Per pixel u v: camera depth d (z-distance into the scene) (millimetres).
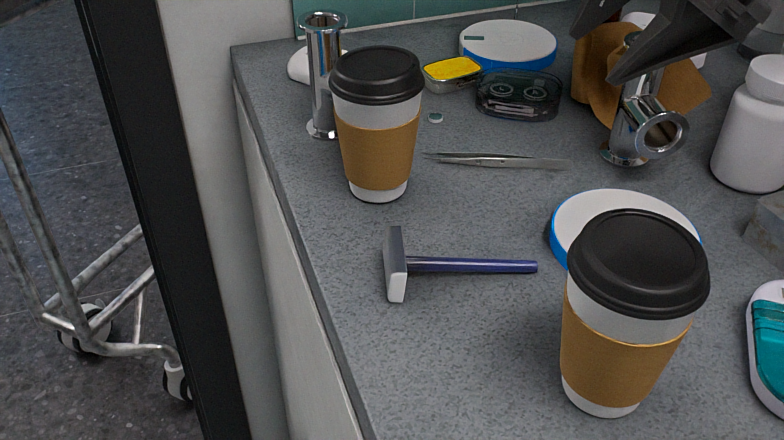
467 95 654
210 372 1011
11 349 1597
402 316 439
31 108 2428
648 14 729
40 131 2313
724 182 539
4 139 1003
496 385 398
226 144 805
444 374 404
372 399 391
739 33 436
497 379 401
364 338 425
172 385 1431
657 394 393
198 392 1047
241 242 899
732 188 541
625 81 486
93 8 658
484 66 690
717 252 484
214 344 980
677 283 311
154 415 1460
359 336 426
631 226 341
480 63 691
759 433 373
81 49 2782
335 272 470
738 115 510
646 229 340
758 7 409
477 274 468
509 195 535
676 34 462
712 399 390
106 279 1773
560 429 376
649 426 377
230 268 920
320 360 507
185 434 1425
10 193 2052
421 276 467
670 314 311
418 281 463
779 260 469
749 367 407
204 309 934
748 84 501
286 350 813
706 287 320
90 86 2548
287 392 962
